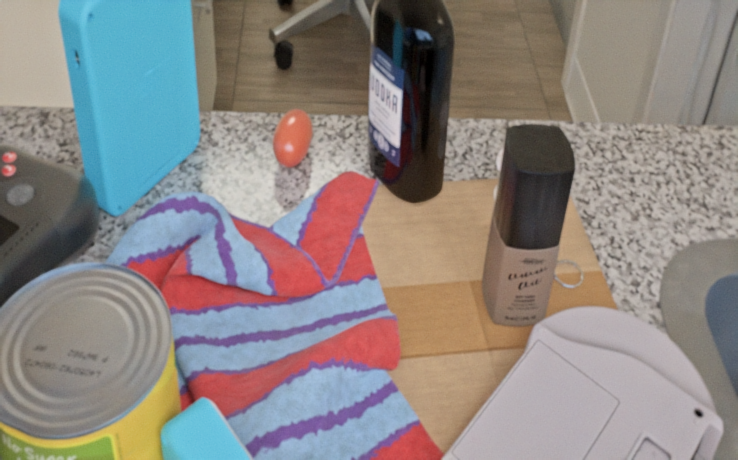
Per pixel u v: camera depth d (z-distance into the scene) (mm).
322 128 607
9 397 309
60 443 301
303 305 487
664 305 508
